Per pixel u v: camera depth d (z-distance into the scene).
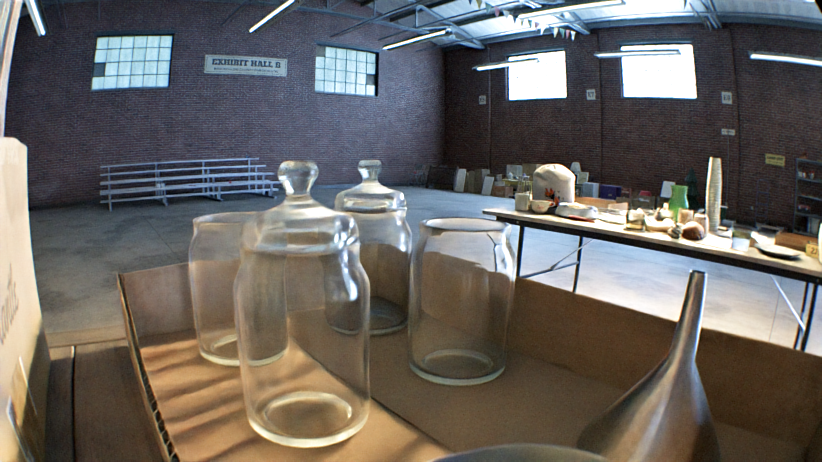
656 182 10.305
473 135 15.648
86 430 0.222
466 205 9.699
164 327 0.385
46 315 2.329
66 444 0.199
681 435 0.162
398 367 0.344
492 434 0.249
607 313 0.298
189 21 10.609
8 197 0.202
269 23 8.502
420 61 15.615
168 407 0.258
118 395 0.275
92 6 8.711
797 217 6.846
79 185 9.620
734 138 8.103
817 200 6.274
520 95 13.921
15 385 0.159
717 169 1.546
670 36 9.106
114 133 10.008
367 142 14.855
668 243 1.357
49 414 0.225
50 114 8.721
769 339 1.999
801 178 6.375
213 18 11.013
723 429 0.207
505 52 13.943
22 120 8.199
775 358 0.185
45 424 0.209
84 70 9.082
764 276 3.522
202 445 0.223
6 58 0.214
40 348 0.260
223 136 11.948
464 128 15.962
